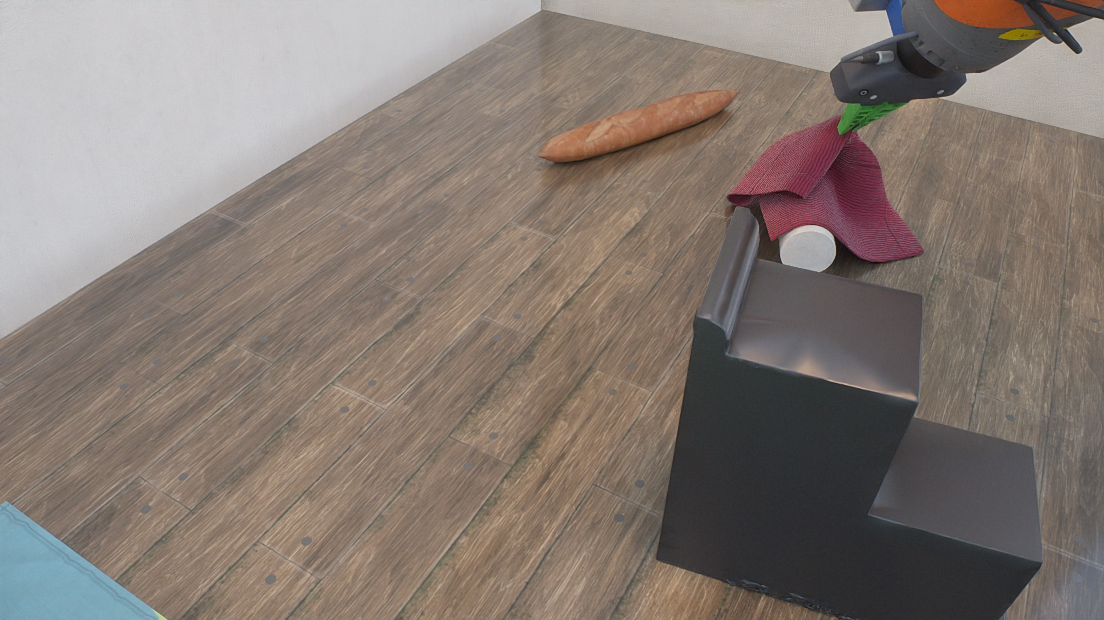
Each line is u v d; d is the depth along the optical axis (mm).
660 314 753
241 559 546
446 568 544
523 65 1194
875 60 655
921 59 640
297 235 847
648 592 532
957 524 439
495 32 1471
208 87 954
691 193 919
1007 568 432
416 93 1116
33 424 638
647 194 916
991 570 437
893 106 738
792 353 406
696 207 896
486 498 589
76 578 531
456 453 622
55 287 862
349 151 988
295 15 1037
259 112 1039
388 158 975
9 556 542
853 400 395
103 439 627
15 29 733
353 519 574
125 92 859
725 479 468
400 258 817
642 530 569
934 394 675
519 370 693
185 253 821
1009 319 752
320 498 587
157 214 951
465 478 603
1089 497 592
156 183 935
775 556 499
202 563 543
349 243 837
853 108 741
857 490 435
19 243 808
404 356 705
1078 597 527
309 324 737
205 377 682
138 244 941
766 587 523
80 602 517
